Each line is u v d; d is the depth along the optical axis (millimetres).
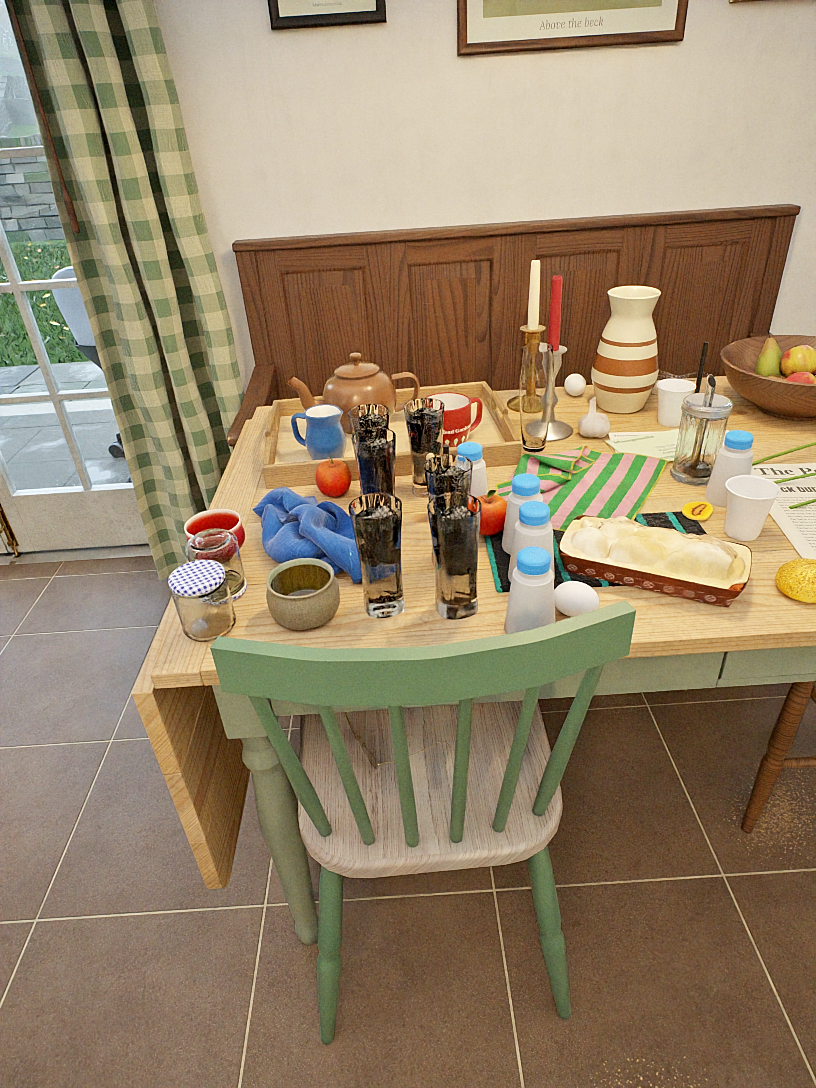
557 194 1755
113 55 1461
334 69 1594
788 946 1219
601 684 915
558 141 1690
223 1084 1093
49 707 1821
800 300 1924
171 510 2045
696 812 1454
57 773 1634
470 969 1216
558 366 1235
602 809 1471
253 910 1328
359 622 865
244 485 1199
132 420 1973
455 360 1937
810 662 903
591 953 1227
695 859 1365
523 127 1671
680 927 1257
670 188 1756
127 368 1795
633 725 1660
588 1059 1094
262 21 1541
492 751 1057
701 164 1729
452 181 1730
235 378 1861
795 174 1749
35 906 1359
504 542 968
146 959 1261
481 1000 1173
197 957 1259
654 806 1470
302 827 966
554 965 1080
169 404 1882
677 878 1336
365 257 1778
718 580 836
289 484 1180
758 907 1279
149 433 2003
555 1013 1151
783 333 1973
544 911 1034
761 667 905
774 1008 1139
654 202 1773
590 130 1680
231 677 688
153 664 863
